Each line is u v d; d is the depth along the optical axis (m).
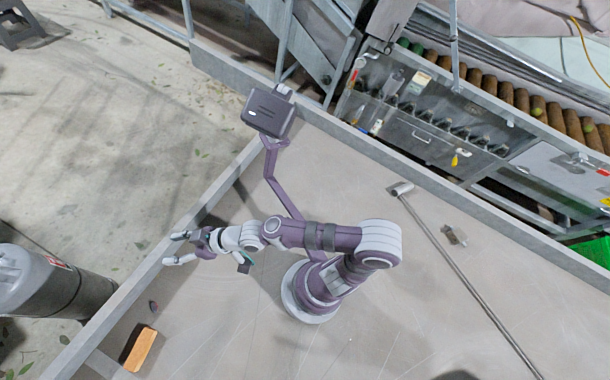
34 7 2.201
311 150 0.978
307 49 1.660
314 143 1.000
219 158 1.729
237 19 2.694
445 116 1.564
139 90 1.920
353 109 1.789
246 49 2.444
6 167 1.436
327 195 0.882
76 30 2.144
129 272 1.273
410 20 1.898
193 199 1.539
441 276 0.800
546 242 0.860
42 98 1.724
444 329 0.717
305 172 0.917
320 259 0.629
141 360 0.550
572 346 0.758
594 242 1.615
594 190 1.413
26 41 1.974
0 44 1.909
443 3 2.236
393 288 0.752
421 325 0.711
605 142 1.685
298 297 0.589
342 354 0.640
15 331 1.080
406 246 0.834
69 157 1.536
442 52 1.943
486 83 1.837
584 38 2.028
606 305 0.854
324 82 1.742
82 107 1.745
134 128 1.732
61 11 2.239
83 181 1.474
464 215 0.946
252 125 0.439
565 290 0.856
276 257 0.738
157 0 2.607
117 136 1.674
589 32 1.954
